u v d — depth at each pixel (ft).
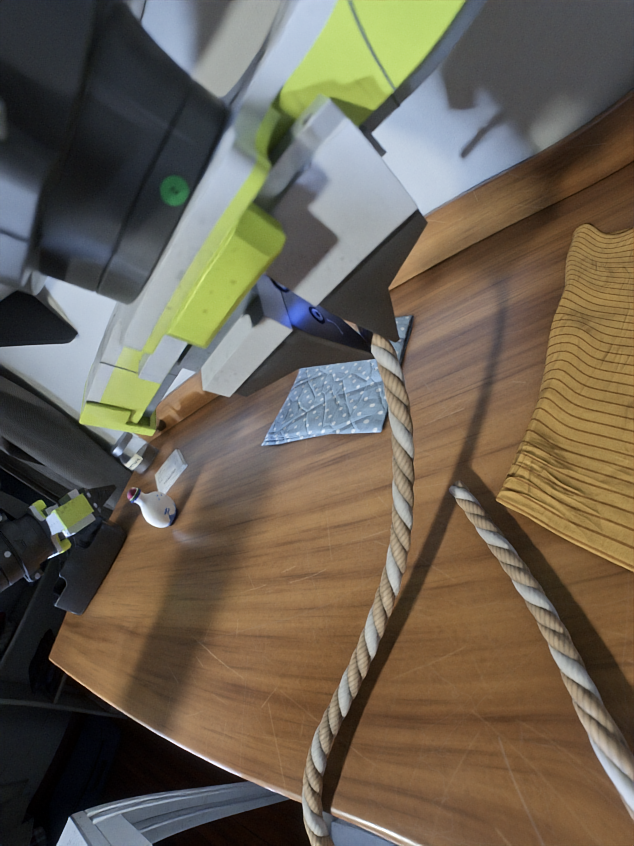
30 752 3.848
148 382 0.362
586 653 0.310
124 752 3.868
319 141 0.168
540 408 0.514
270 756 0.460
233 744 0.512
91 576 1.323
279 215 0.203
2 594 4.383
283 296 0.332
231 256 0.184
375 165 0.185
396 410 0.420
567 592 0.369
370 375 0.970
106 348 0.300
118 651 0.942
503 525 0.488
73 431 2.250
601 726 0.242
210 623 0.769
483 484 0.555
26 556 0.826
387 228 0.231
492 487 0.540
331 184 0.192
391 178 0.195
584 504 0.412
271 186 0.188
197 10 0.685
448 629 0.444
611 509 0.381
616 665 0.283
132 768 3.591
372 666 0.477
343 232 0.227
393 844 1.362
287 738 0.469
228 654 0.670
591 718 0.250
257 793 1.543
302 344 0.340
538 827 0.250
